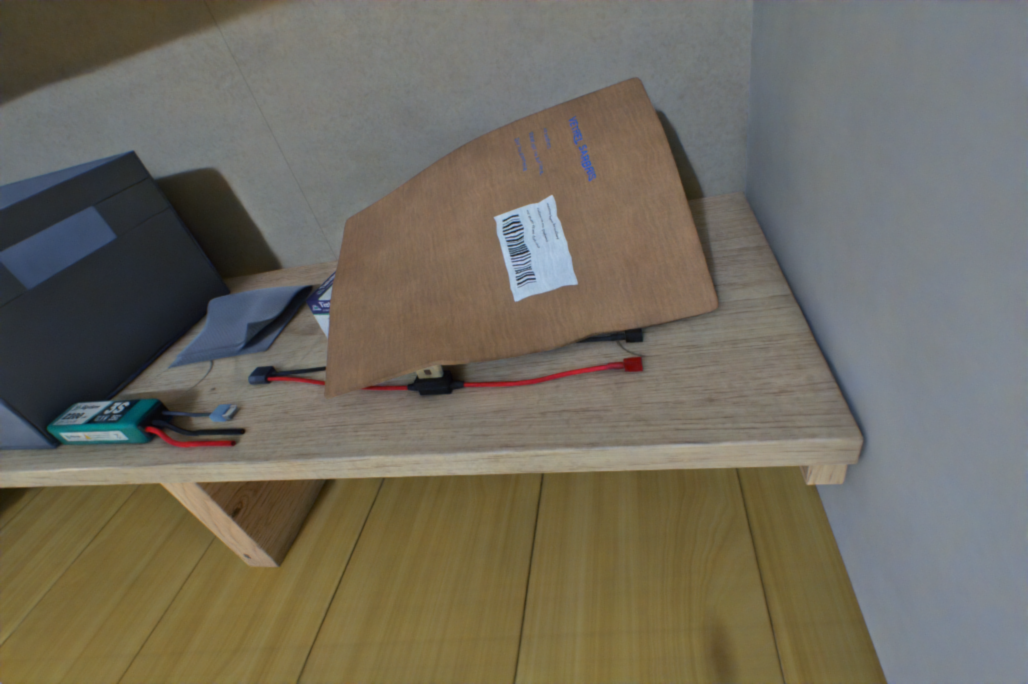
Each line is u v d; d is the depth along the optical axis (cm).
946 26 16.4
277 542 52.5
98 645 50.7
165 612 51.9
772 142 38.7
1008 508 15.6
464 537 49.7
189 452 39.4
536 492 51.8
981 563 17.2
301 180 61.9
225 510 46.7
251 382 44.3
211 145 60.8
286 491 54.4
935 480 19.7
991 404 15.9
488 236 40.3
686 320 36.6
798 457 27.2
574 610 41.6
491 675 39.3
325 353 46.0
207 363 50.4
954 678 19.6
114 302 50.4
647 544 44.5
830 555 39.9
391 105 54.5
